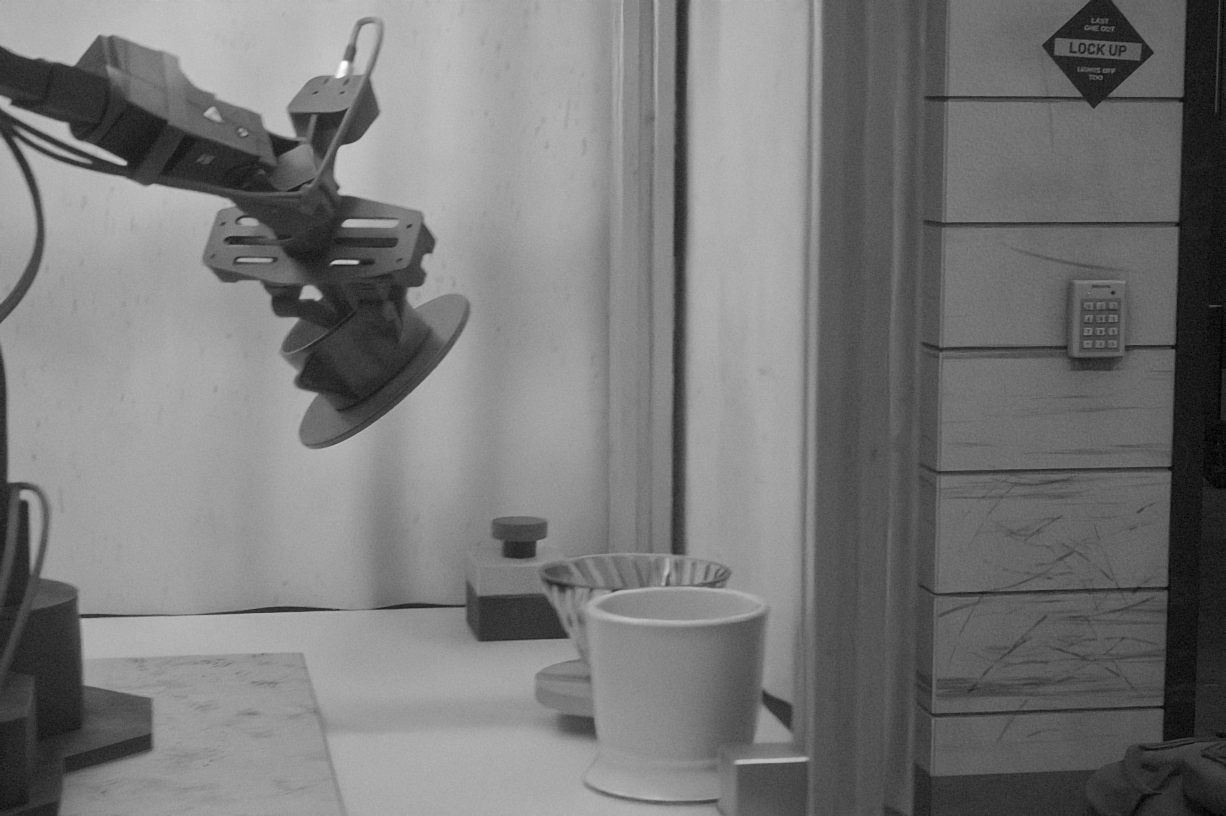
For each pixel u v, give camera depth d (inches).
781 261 62.20
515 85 73.62
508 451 75.10
